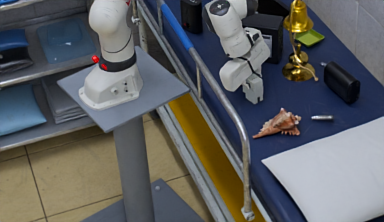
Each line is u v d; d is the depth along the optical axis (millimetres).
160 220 3296
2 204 3423
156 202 3383
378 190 2194
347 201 2169
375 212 2171
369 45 2983
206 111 2568
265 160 2371
